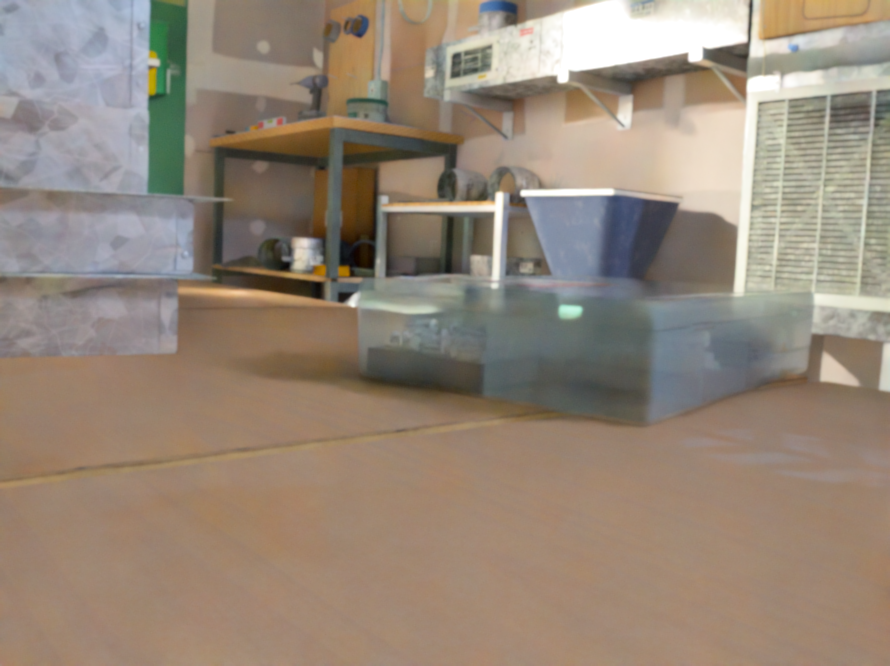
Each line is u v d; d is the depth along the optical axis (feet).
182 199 1.940
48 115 1.827
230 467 1.006
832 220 6.852
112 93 1.927
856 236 6.682
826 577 0.734
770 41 7.235
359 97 14.138
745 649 0.593
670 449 1.199
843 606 0.673
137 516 0.816
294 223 15.186
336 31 14.425
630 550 0.786
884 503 0.969
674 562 0.759
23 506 0.826
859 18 6.551
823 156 6.877
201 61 13.790
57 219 1.790
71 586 0.647
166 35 12.559
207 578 0.678
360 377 1.709
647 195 8.449
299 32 14.830
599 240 8.399
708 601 0.675
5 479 0.921
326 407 1.391
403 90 13.226
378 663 0.554
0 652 0.539
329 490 0.933
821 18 6.778
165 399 1.394
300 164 14.645
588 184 10.246
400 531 0.811
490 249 11.705
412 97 13.043
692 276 9.107
